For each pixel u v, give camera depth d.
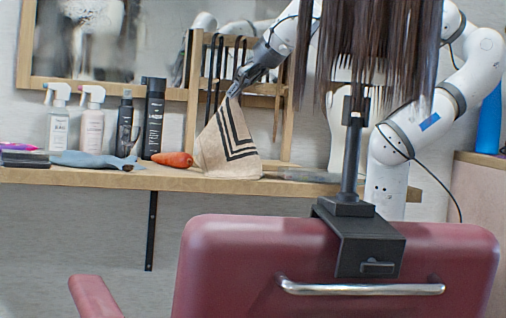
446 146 2.644
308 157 2.506
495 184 2.428
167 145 2.373
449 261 1.165
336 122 2.302
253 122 2.442
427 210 2.648
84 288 1.465
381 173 1.942
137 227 2.372
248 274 1.082
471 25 2.006
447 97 1.902
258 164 2.065
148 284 2.400
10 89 2.226
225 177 2.031
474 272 1.184
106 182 1.930
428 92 1.088
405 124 1.844
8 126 2.235
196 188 1.997
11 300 2.286
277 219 1.119
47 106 2.260
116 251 2.362
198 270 1.067
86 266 2.340
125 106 2.248
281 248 1.088
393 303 1.161
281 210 2.498
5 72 2.217
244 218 1.104
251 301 1.096
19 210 2.267
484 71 1.870
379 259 1.101
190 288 1.077
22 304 2.297
